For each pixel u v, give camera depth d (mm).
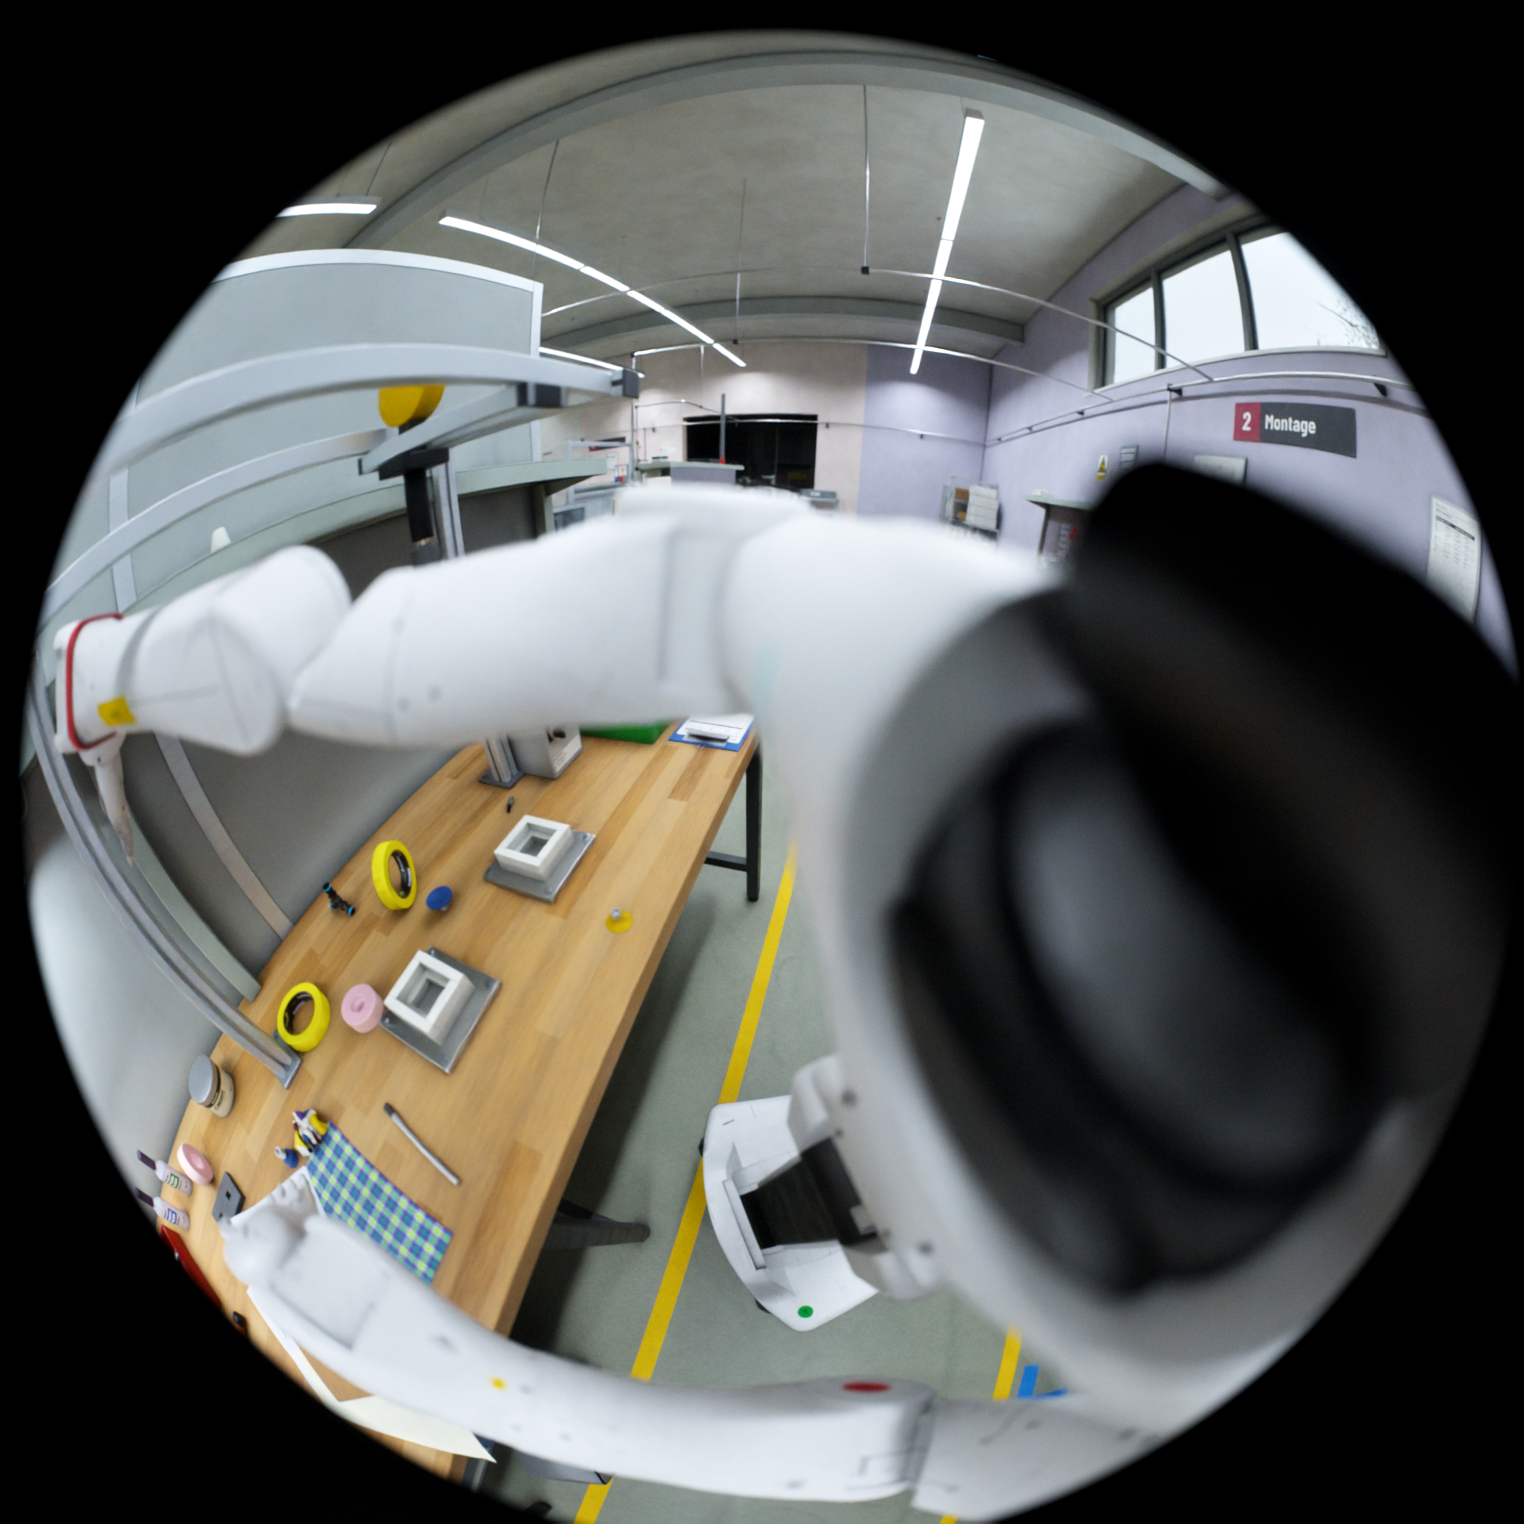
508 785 852
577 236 1598
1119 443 1862
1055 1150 62
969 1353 482
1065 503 2384
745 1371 496
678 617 181
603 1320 577
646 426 6225
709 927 1660
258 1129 222
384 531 593
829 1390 104
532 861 642
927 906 108
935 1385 412
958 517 5336
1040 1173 60
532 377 281
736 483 11807
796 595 115
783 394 5596
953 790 101
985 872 59
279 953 460
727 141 677
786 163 936
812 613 106
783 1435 63
